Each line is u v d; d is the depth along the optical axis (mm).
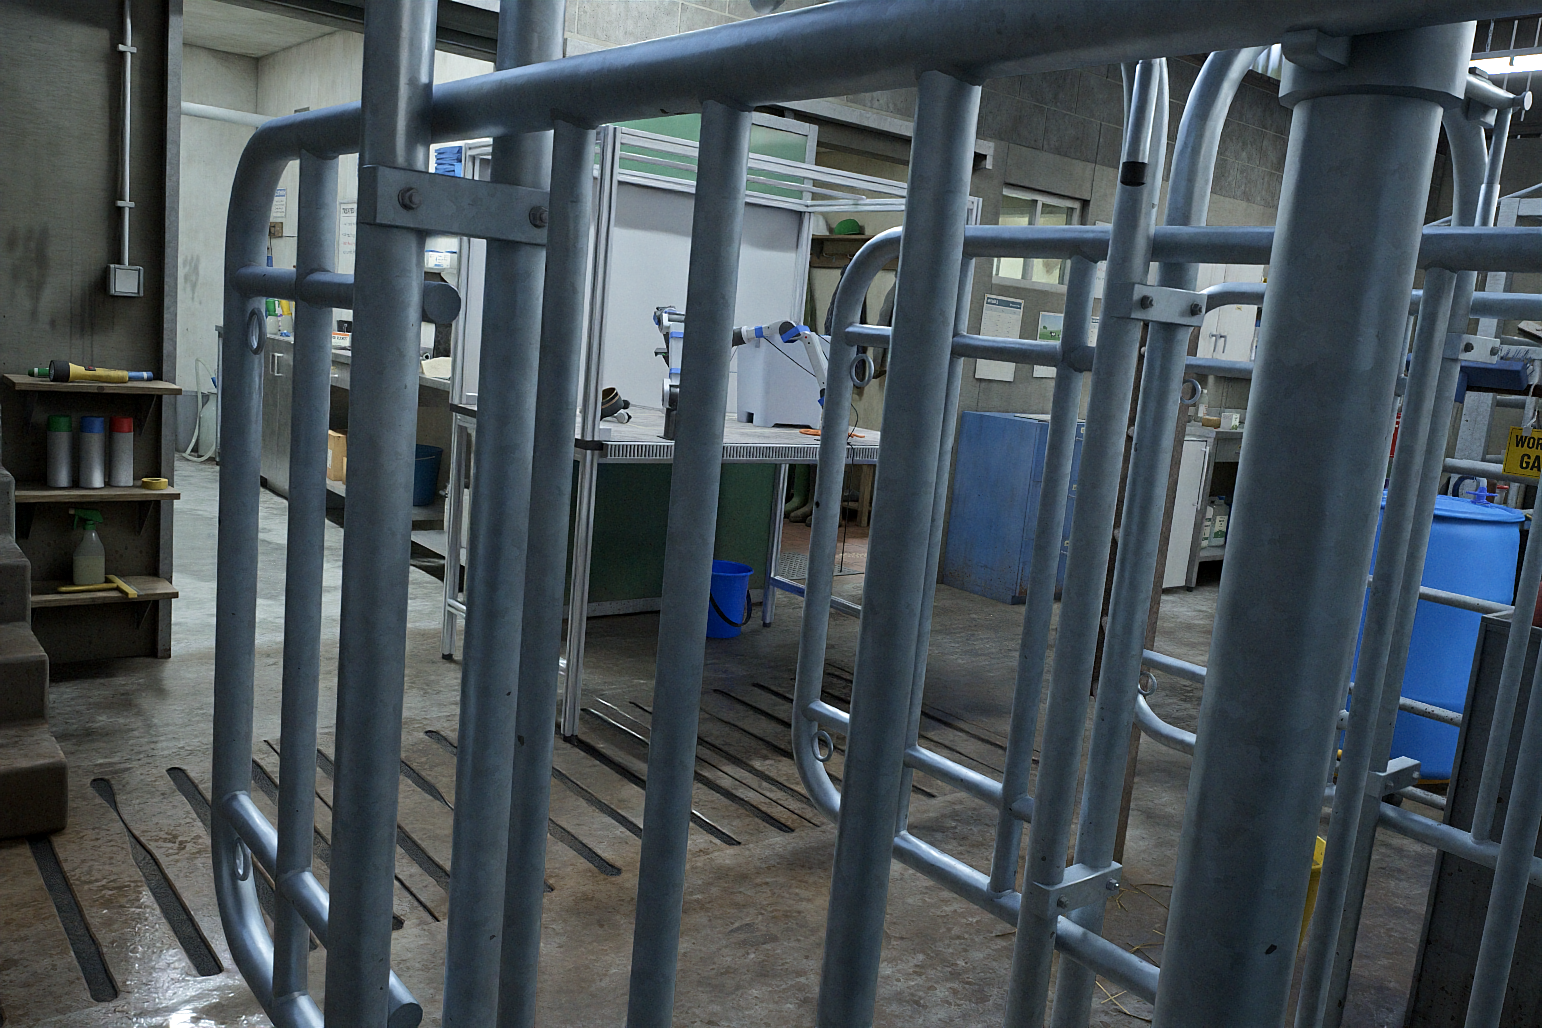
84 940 2317
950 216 521
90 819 2799
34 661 2857
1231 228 1350
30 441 3678
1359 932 2839
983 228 1623
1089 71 6344
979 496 6134
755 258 4797
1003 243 1590
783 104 5072
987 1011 2356
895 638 549
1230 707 454
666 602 679
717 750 3644
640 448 3489
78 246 3664
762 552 5482
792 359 4200
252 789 3043
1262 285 2241
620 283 4453
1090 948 1516
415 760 3327
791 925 2618
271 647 4204
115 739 3275
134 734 3322
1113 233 1398
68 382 3536
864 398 8298
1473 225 1909
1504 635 2149
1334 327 423
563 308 773
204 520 6181
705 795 3277
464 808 985
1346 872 1276
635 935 713
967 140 518
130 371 3812
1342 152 417
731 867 2865
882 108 5518
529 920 839
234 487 1328
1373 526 2103
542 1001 2247
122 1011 2098
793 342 4111
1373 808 2060
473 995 1009
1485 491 3823
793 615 5368
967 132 518
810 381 4402
